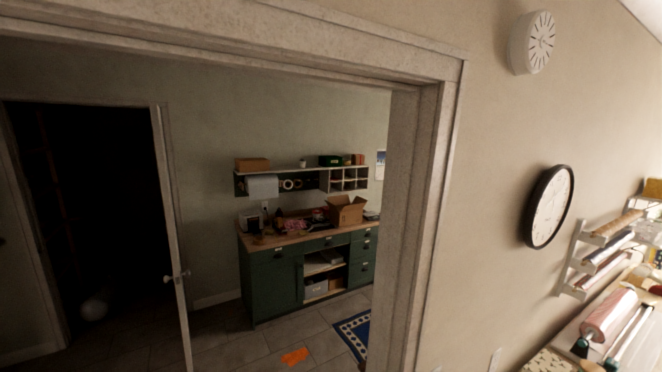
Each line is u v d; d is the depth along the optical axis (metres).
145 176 4.072
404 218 0.581
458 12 0.462
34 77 1.722
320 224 2.703
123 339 2.286
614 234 1.629
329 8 0.323
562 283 1.223
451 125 0.511
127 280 2.801
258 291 2.337
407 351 0.638
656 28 1.019
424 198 0.539
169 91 2.119
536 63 0.567
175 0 0.249
